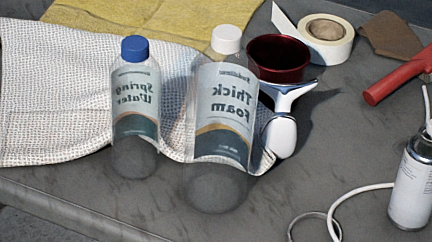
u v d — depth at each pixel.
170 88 1.108
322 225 0.969
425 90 1.176
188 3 1.320
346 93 1.169
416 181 0.918
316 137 1.091
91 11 1.287
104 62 1.175
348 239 0.954
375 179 1.035
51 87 1.135
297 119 1.118
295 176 1.031
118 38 1.211
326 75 1.199
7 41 1.202
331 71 1.208
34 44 1.196
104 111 1.096
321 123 1.114
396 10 2.746
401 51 1.244
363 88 1.180
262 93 1.103
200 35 1.253
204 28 1.268
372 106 1.149
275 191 1.008
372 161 1.061
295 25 1.297
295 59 1.139
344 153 1.070
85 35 1.207
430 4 2.789
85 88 1.137
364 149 1.078
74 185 0.996
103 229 0.955
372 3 2.771
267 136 1.006
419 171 0.908
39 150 1.026
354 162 1.057
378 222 0.978
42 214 0.987
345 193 1.013
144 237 0.941
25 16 1.273
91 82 1.142
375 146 1.084
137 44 0.907
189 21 1.281
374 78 1.201
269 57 1.153
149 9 1.301
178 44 1.196
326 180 1.029
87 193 0.987
